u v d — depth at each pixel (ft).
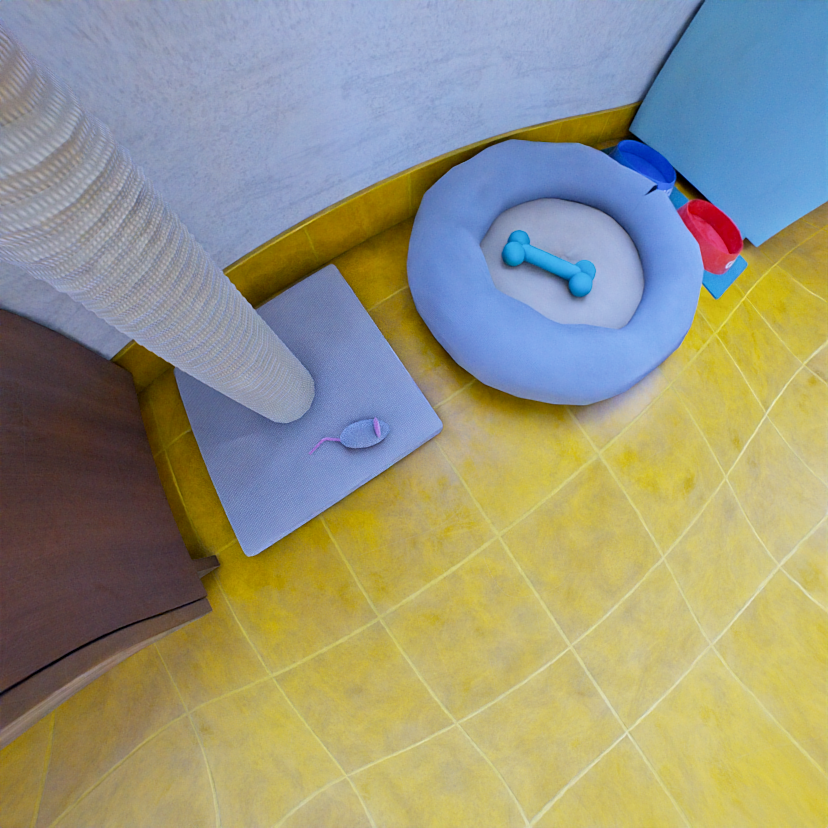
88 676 0.676
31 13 0.571
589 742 1.081
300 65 0.848
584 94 1.612
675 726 1.077
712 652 1.152
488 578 1.349
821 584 1.215
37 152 0.290
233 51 0.710
